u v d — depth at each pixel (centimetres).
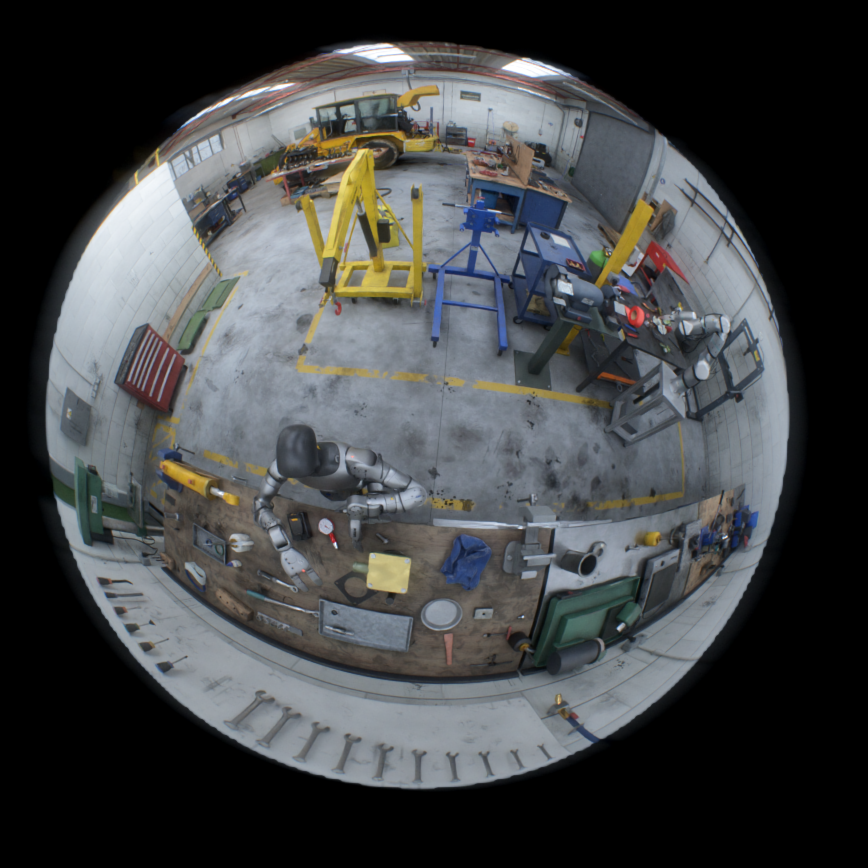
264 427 197.7
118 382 112.1
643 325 133.0
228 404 205.1
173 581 67.3
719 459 142.6
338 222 114.1
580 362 216.9
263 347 224.5
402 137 302.7
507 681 58.1
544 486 181.1
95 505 33.1
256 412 202.2
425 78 212.1
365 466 75.6
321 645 71.4
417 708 41.9
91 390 75.2
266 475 75.7
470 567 83.5
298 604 78.3
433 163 421.2
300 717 23.6
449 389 207.0
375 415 200.5
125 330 119.5
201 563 79.4
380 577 72.8
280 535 62.2
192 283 219.0
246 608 72.3
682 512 82.9
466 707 41.6
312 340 224.6
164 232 119.1
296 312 237.5
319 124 240.6
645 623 60.2
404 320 229.6
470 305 212.9
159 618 29.1
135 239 73.2
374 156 263.7
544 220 264.0
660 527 82.6
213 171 293.0
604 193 321.5
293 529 84.9
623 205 273.2
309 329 229.1
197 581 75.1
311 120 209.3
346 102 204.8
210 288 262.0
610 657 48.2
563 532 88.1
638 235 81.3
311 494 180.7
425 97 327.1
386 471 78.2
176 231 140.2
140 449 168.3
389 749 16.0
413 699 49.2
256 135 324.8
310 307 238.8
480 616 75.6
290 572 61.0
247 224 341.8
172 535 82.1
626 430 177.7
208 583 75.9
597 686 30.5
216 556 81.8
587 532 87.1
